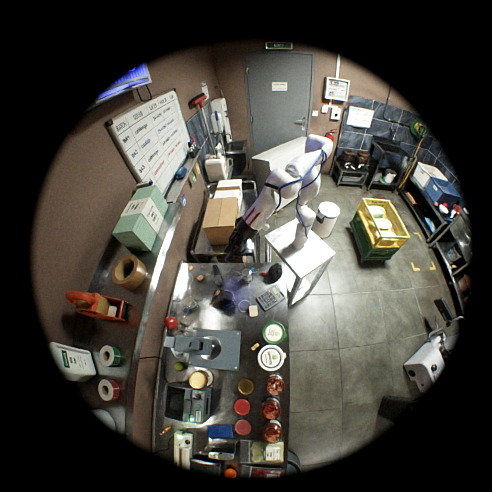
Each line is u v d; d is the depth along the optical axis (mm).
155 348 808
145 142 687
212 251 1239
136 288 476
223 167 1508
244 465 513
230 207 1181
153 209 559
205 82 1351
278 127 2359
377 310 1657
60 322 328
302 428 1149
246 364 808
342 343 1536
